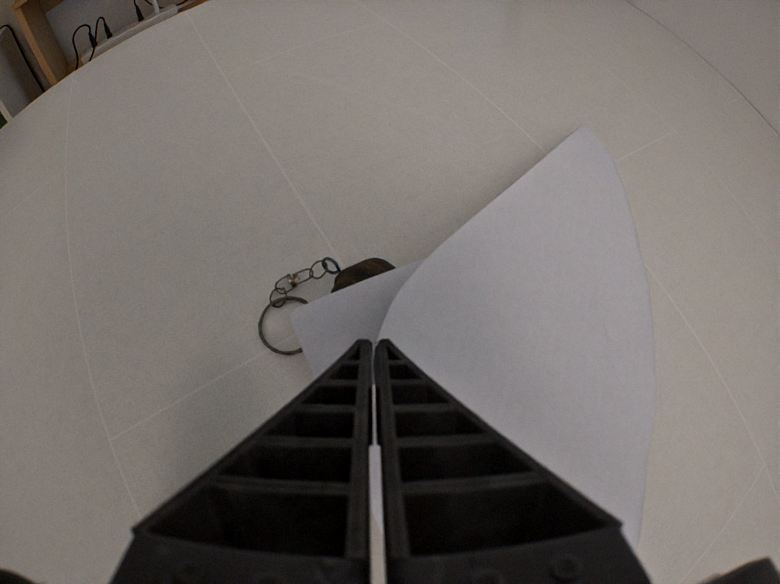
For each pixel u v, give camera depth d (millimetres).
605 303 171
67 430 169
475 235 172
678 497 163
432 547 65
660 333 203
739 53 310
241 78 284
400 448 75
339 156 246
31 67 611
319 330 170
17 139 275
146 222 225
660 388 189
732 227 240
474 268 166
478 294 165
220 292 206
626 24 375
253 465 73
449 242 166
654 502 163
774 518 147
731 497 159
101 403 178
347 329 171
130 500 158
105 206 231
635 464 142
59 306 200
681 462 171
